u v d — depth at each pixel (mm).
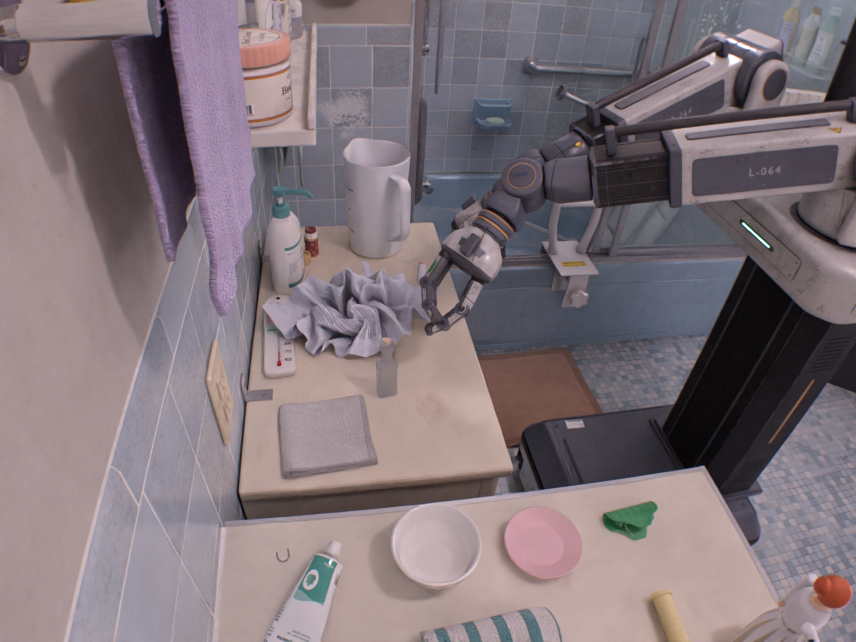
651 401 1970
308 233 1089
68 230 299
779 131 685
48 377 268
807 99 1572
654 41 1501
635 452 1465
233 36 430
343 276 950
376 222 1070
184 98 282
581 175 770
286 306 972
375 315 930
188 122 291
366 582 575
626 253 1960
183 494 475
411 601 562
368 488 735
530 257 1931
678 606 563
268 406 818
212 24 353
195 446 530
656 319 2173
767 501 1648
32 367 252
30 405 248
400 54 1388
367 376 877
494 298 1969
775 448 1239
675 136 744
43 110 269
